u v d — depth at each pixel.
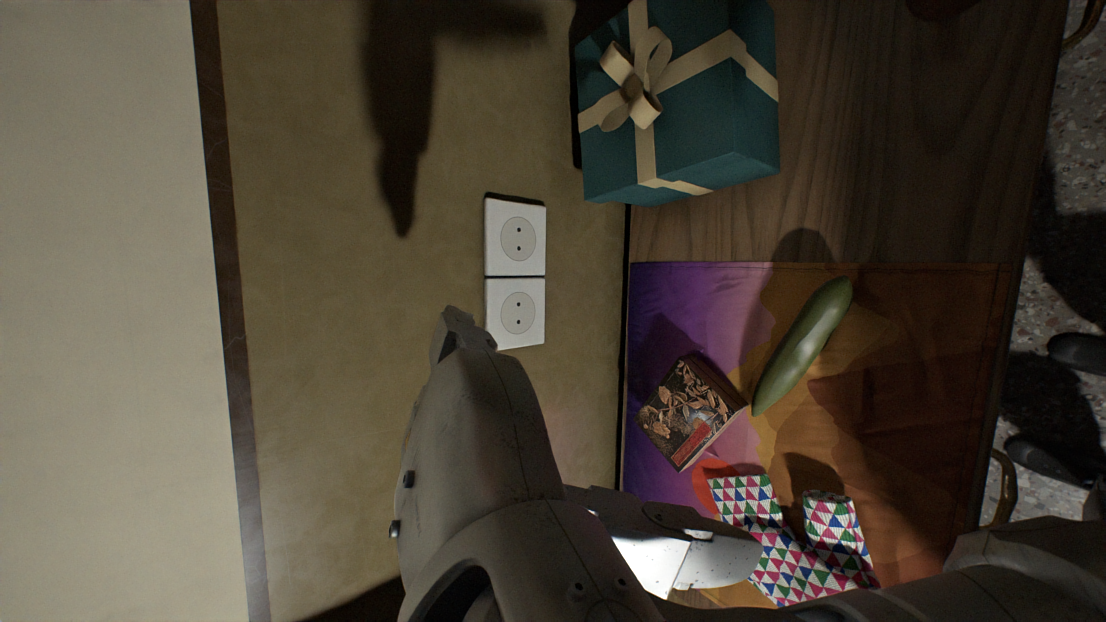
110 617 0.266
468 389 0.132
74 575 0.253
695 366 0.478
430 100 0.374
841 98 0.373
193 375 0.281
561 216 0.503
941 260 0.331
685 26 0.354
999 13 0.298
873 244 0.364
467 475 0.110
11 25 0.215
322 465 0.345
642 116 0.362
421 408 0.157
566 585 0.078
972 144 0.313
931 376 0.341
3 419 0.227
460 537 0.093
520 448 0.121
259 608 0.324
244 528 0.311
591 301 0.559
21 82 0.219
